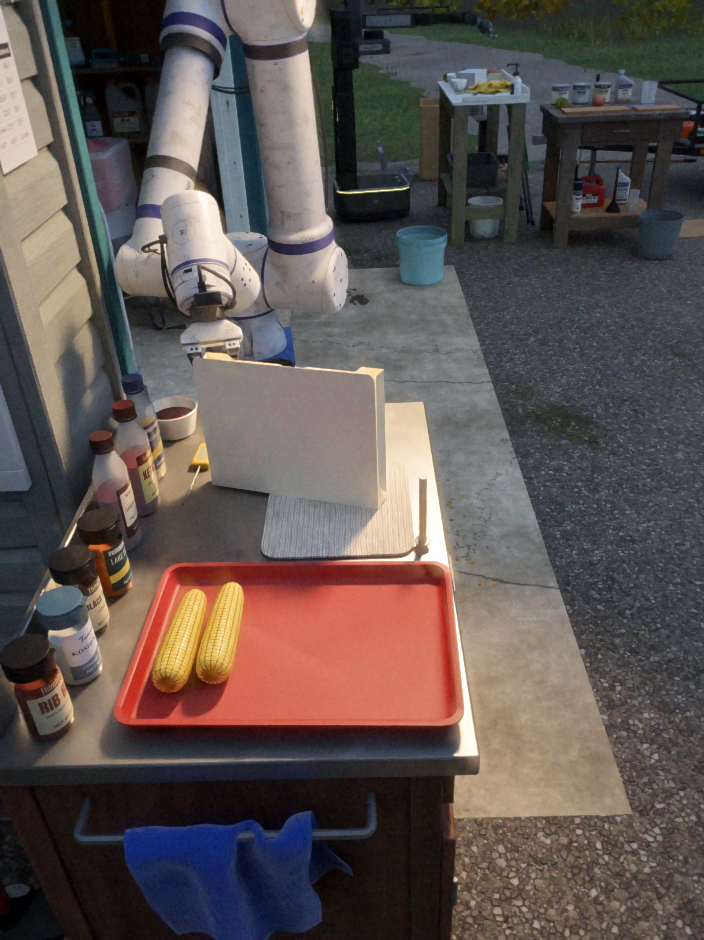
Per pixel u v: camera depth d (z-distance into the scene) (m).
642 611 2.337
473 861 1.711
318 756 0.889
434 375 3.724
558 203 5.084
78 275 1.434
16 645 0.885
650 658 2.180
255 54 1.557
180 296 1.304
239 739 0.914
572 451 3.104
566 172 4.980
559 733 1.983
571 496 2.847
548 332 4.093
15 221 1.168
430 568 1.127
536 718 2.025
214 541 1.233
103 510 1.102
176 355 4.044
